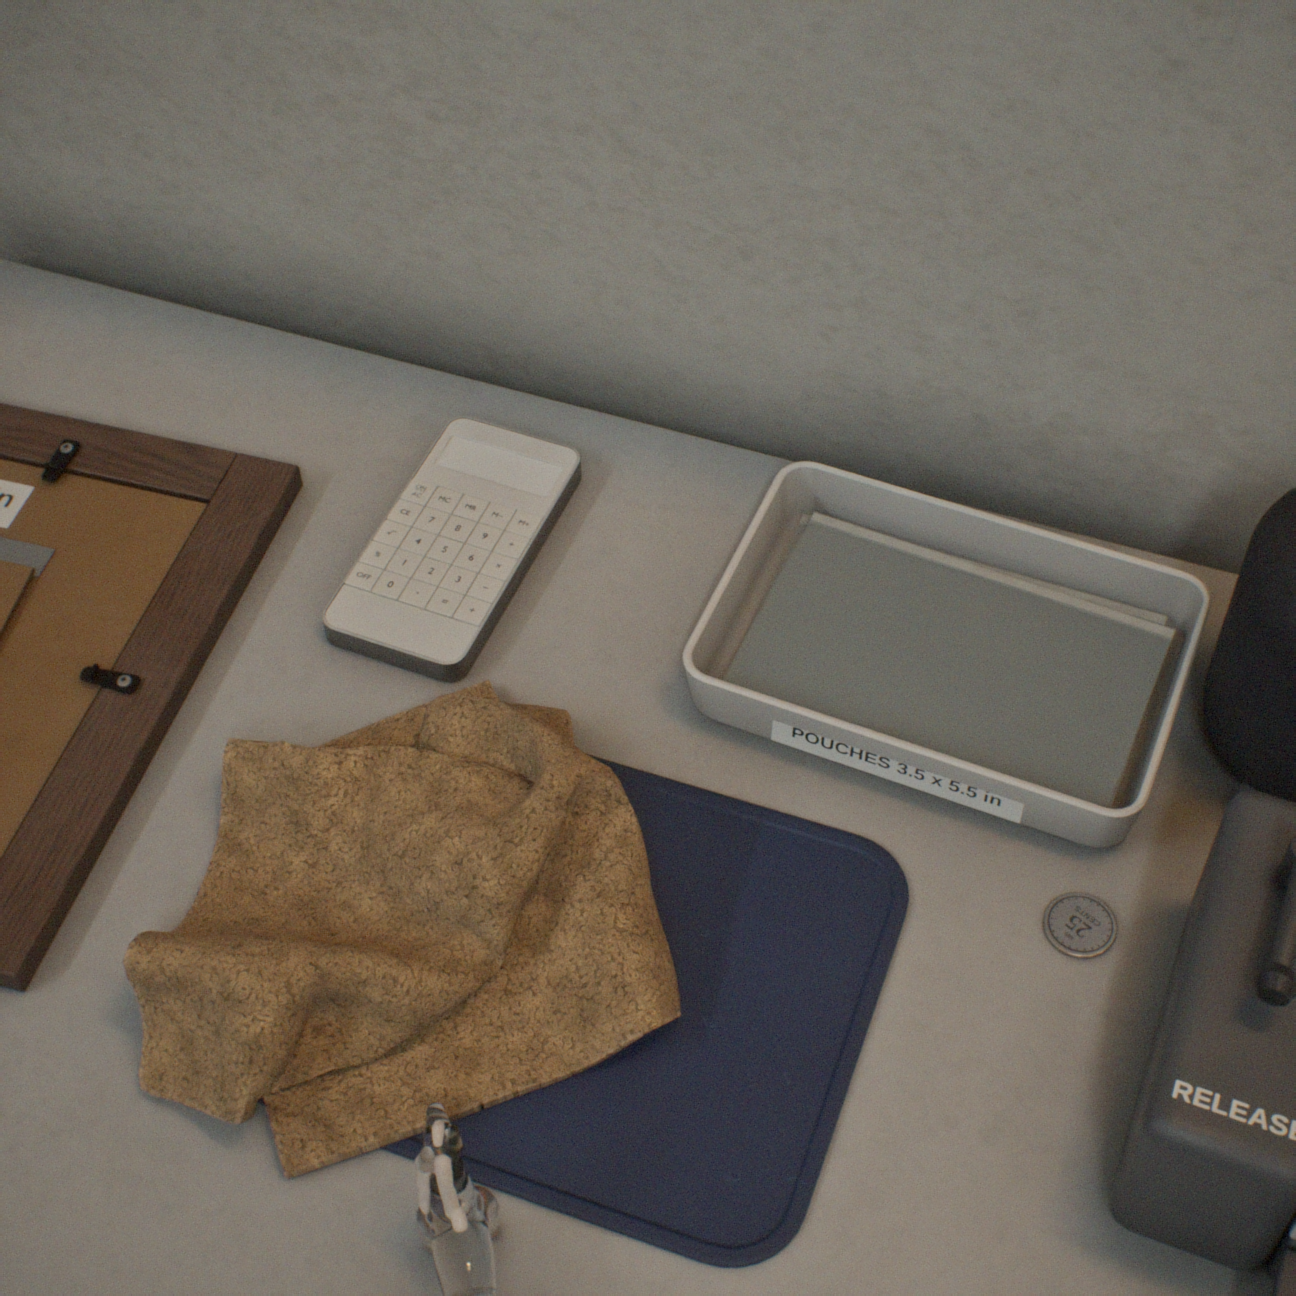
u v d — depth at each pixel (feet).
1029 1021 2.063
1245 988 1.816
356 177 2.561
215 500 2.487
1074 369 2.376
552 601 2.427
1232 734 2.166
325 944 1.992
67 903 2.149
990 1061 2.035
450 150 2.467
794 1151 1.970
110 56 2.554
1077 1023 2.061
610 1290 1.891
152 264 2.836
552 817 2.026
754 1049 2.040
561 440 2.598
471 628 2.353
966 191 2.236
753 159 2.309
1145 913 2.142
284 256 2.724
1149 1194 1.813
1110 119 2.100
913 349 2.443
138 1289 1.898
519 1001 2.039
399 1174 1.967
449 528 2.450
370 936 2.075
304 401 2.649
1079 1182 1.953
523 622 2.407
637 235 2.463
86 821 2.188
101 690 2.302
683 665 2.362
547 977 2.047
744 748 2.285
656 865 2.180
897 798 2.239
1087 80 2.075
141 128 2.634
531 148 2.418
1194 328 2.267
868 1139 1.984
